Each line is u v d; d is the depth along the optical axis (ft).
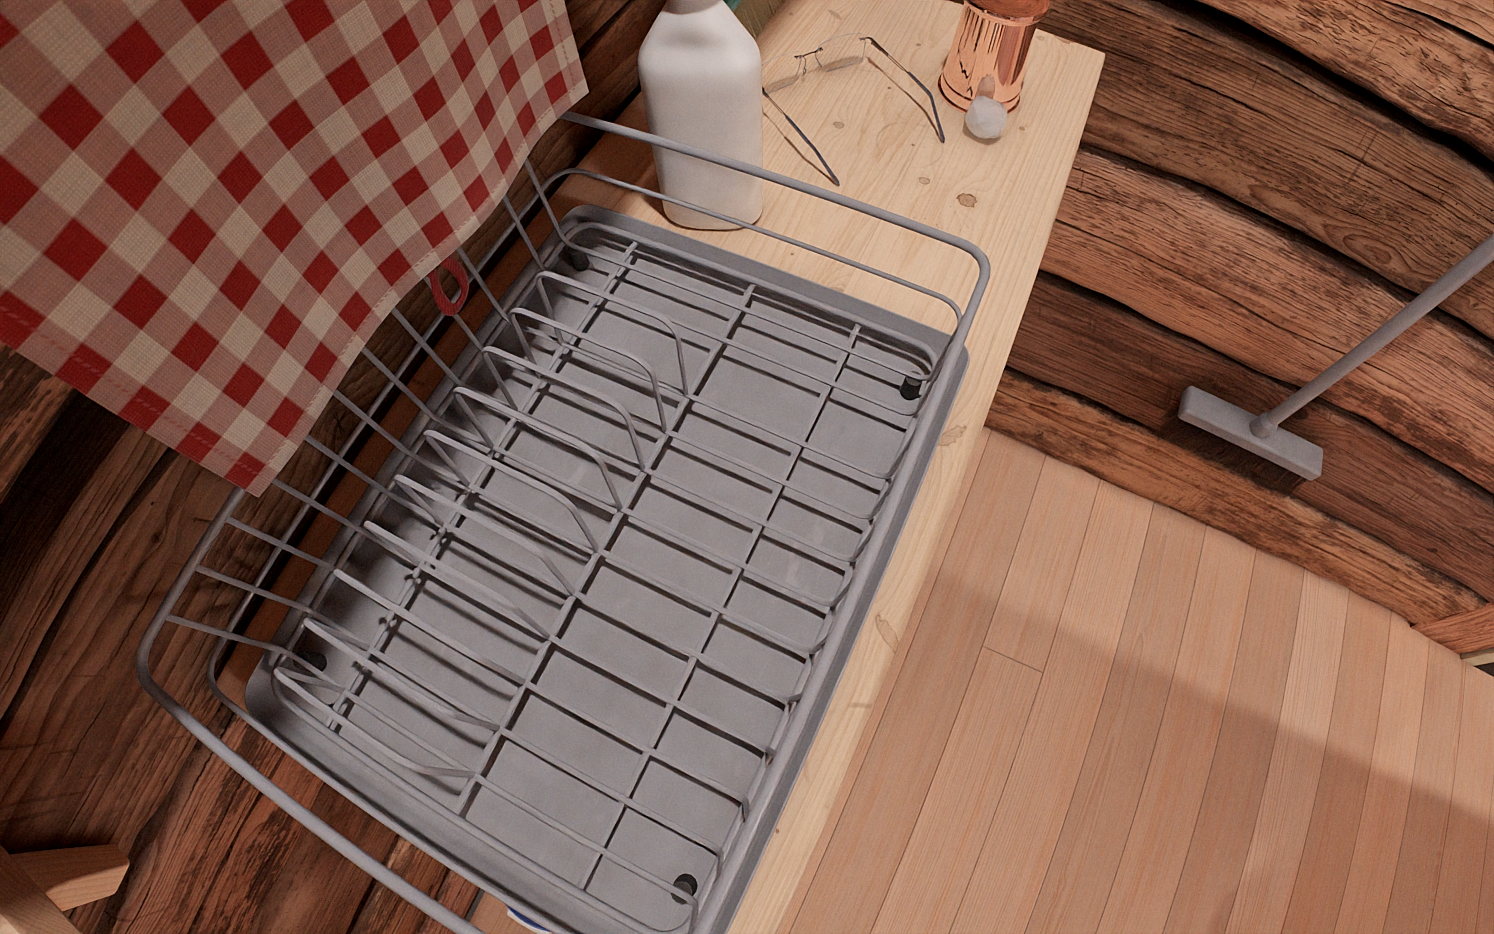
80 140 0.491
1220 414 3.264
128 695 1.122
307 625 1.026
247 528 1.065
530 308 1.639
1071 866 3.711
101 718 1.070
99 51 0.476
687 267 1.679
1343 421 3.043
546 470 1.391
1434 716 3.924
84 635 0.991
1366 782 3.791
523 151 1.150
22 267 0.487
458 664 1.315
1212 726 3.990
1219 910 3.561
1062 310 3.421
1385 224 2.091
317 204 0.819
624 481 1.462
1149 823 3.785
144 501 1.045
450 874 3.180
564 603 1.362
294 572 1.400
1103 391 3.830
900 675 4.161
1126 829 3.778
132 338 0.631
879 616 1.362
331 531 1.437
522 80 1.074
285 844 1.776
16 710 0.890
